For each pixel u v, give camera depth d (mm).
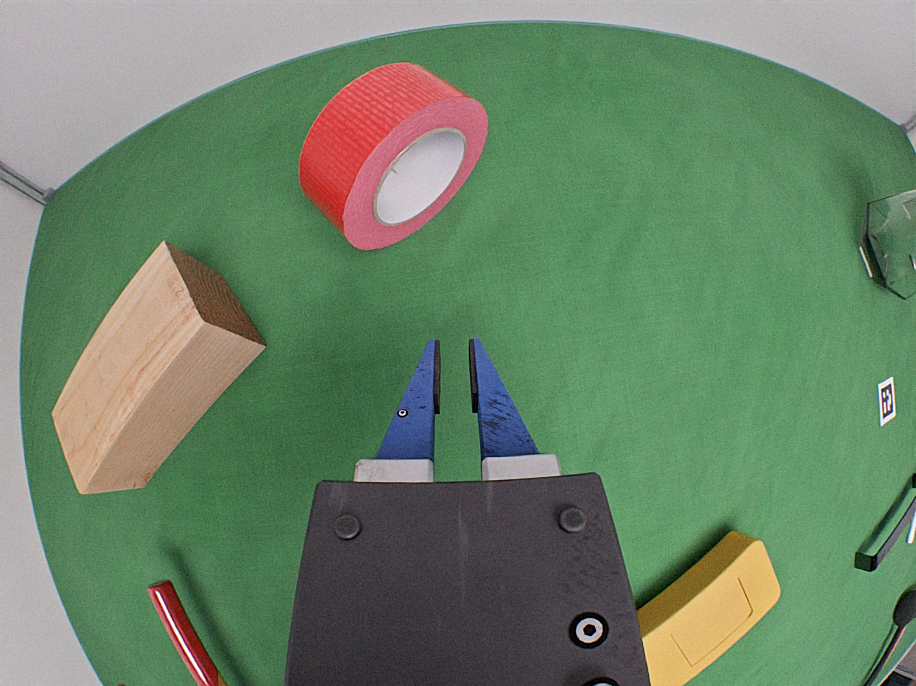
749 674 231
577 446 281
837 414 278
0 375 248
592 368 290
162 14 201
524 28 351
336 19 310
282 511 274
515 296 299
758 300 297
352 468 280
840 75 325
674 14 321
